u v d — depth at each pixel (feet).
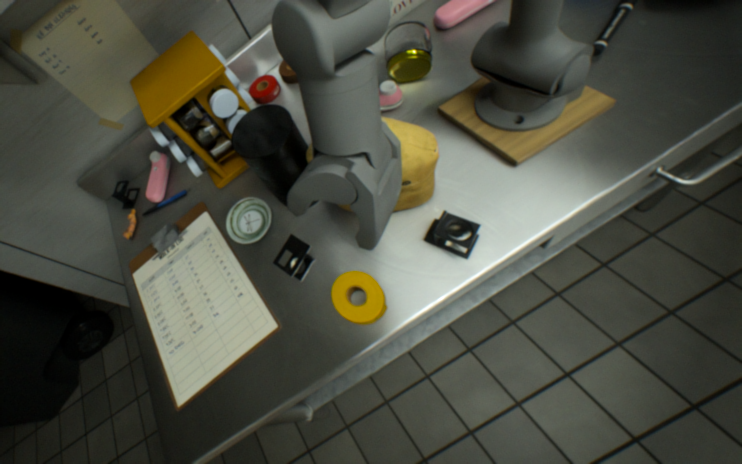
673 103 1.509
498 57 1.532
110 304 6.234
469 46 2.130
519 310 3.529
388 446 3.500
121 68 2.500
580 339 3.224
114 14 2.256
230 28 2.649
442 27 2.259
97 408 5.318
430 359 3.679
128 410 5.055
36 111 2.474
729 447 2.584
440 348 3.684
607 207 1.797
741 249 3.024
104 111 2.661
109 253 3.753
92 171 2.906
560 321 3.346
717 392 2.726
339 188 1.090
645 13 1.741
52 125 2.586
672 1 1.709
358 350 1.621
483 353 3.500
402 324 1.590
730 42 1.518
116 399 5.237
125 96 2.650
